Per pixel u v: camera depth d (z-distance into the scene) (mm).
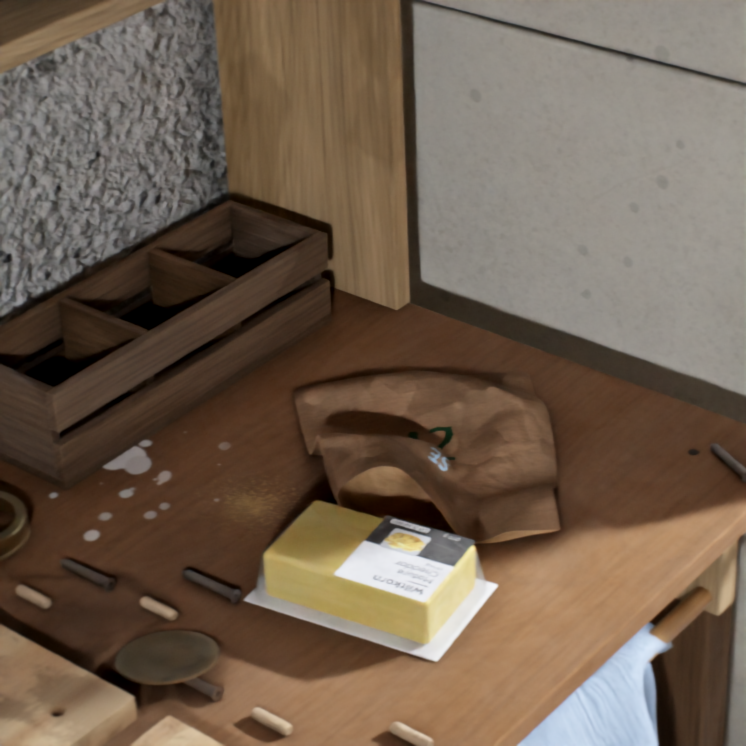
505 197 1830
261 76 1756
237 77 1776
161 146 1785
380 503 1526
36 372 1641
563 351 1865
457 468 1551
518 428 1577
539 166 1789
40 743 1288
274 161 1792
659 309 1772
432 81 1826
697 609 1524
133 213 1785
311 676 1362
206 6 1776
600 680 1440
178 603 1434
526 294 1864
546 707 1340
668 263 1744
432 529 1429
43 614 1429
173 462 1586
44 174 1682
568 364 1690
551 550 1472
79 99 1686
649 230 1742
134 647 1384
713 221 1695
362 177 1731
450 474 1543
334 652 1382
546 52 1730
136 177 1771
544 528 1481
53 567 1475
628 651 1467
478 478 1547
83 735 1293
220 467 1578
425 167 1876
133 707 1325
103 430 1570
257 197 1826
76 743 1290
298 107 1744
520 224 1832
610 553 1467
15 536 1487
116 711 1312
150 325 1734
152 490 1554
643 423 1610
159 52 1745
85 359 1647
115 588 1451
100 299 1675
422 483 1474
